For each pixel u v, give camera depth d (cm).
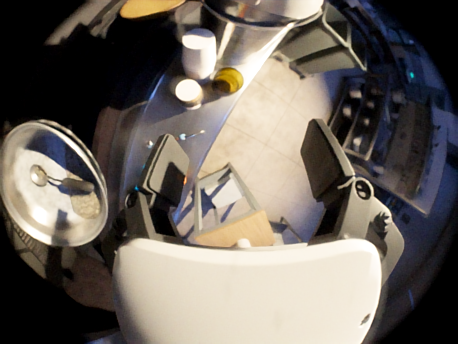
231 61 26.5
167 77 29.1
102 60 17.4
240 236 75.4
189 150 40.6
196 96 24.4
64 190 16.8
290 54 82.7
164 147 6.6
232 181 130.7
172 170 7.3
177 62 27.5
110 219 40.5
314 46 55.9
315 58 72.3
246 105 125.2
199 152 41.6
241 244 73.4
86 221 22.3
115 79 17.8
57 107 11.2
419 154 44.6
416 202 42.1
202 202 163.3
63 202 16.9
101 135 23.1
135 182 40.3
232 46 18.6
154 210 5.9
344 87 133.8
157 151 6.3
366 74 83.8
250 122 134.0
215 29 13.5
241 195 153.2
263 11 7.0
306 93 130.3
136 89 26.0
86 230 20.8
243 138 140.1
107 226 40.1
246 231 74.3
